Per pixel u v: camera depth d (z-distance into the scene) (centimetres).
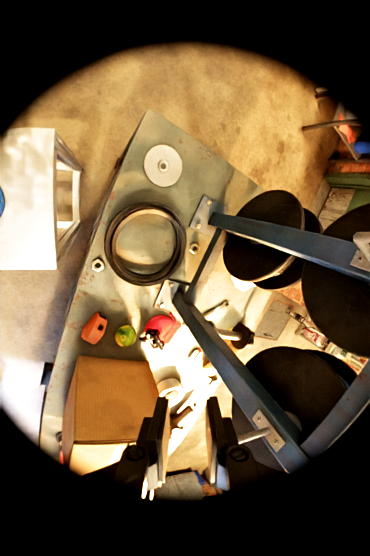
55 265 51.5
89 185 116.5
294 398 29.6
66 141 103.4
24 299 123.4
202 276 55.7
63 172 108.6
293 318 246.2
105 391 51.1
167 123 46.4
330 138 172.4
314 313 31.5
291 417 27.9
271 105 139.9
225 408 263.2
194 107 122.0
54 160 44.2
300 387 29.4
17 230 45.1
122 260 54.3
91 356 60.8
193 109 122.2
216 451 8.3
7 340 126.9
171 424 80.3
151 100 111.6
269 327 232.9
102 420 42.9
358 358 262.1
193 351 76.2
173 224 54.7
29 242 47.2
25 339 132.0
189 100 119.2
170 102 115.8
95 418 42.6
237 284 69.6
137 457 7.6
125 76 101.2
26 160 40.8
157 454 8.3
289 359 32.6
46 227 47.6
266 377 35.0
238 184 59.4
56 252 51.5
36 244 48.0
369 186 154.1
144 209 47.9
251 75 125.9
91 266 51.7
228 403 261.0
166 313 65.8
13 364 133.9
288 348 33.4
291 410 36.0
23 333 130.1
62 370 58.6
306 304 33.1
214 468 8.4
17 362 134.7
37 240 47.8
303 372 29.9
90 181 115.9
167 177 50.7
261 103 136.6
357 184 163.6
